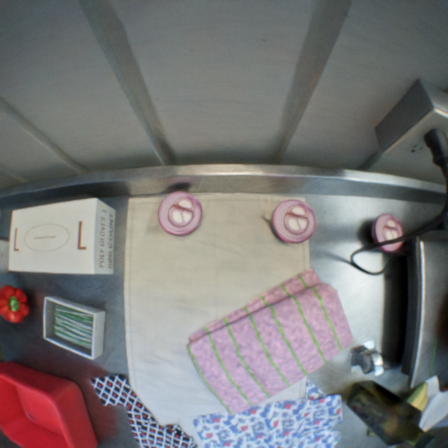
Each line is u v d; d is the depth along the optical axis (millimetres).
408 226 419
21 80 137
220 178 362
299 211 386
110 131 277
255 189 411
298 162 384
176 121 271
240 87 213
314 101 226
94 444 317
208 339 360
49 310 370
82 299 398
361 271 405
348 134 283
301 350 329
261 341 336
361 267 399
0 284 399
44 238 342
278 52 161
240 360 336
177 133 299
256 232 417
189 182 376
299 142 319
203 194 430
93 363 377
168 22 127
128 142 311
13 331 381
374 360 321
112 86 194
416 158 234
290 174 351
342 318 329
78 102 205
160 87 207
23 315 359
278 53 163
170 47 155
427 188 350
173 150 345
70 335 371
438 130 158
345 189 393
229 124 282
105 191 398
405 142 205
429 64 117
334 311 330
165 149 366
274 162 417
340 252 411
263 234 417
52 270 333
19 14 60
